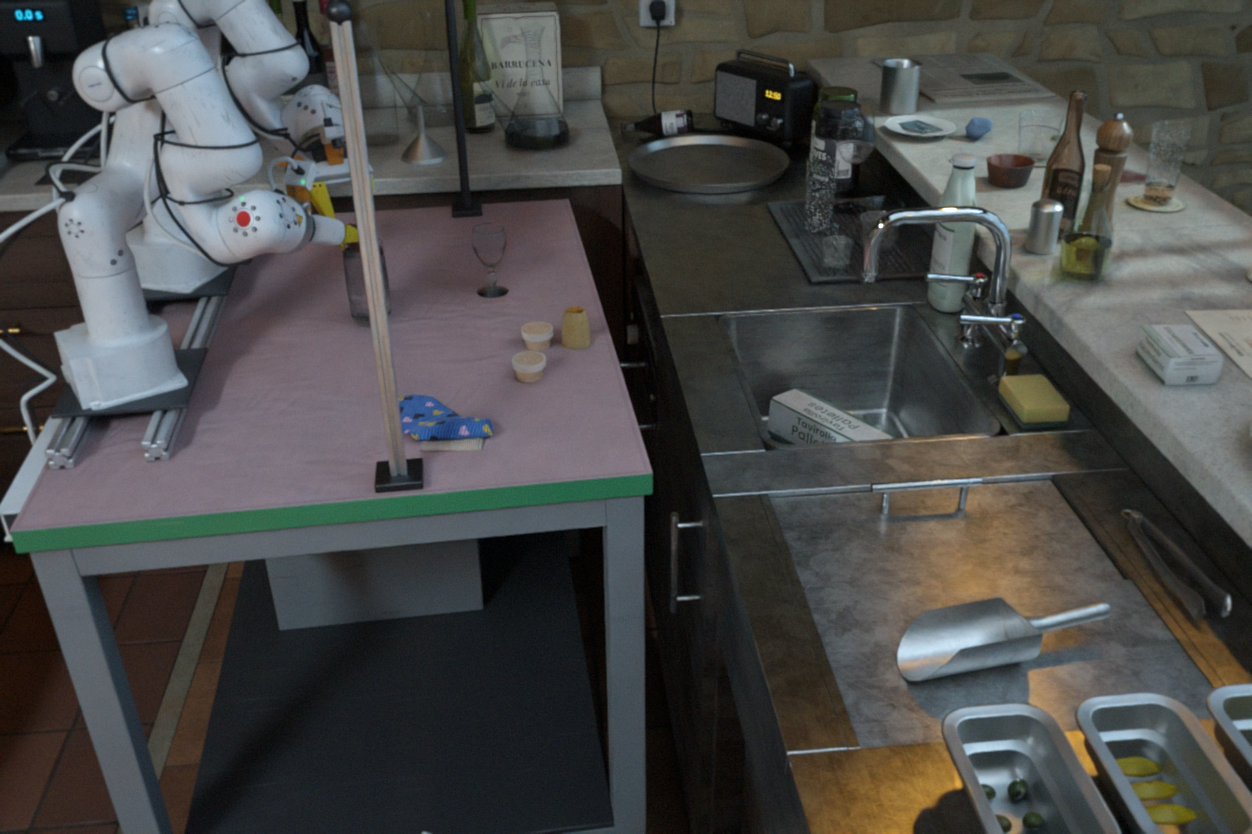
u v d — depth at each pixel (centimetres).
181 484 149.6
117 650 158.5
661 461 209.1
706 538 157.8
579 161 251.5
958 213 166.5
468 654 217.4
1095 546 140.1
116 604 268.6
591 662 250.0
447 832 182.0
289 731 201.0
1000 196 206.1
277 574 217.3
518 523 152.6
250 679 212.2
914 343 194.5
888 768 109.3
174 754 228.6
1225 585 132.2
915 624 123.4
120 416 164.9
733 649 152.0
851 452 157.6
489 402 167.2
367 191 129.9
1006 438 160.3
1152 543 139.2
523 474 150.7
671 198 245.3
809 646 124.1
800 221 232.0
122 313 158.1
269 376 174.8
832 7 291.8
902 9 293.4
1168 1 299.1
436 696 207.9
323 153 179.2
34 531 141.5
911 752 111.0
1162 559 136.4
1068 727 113.9
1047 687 118.7
